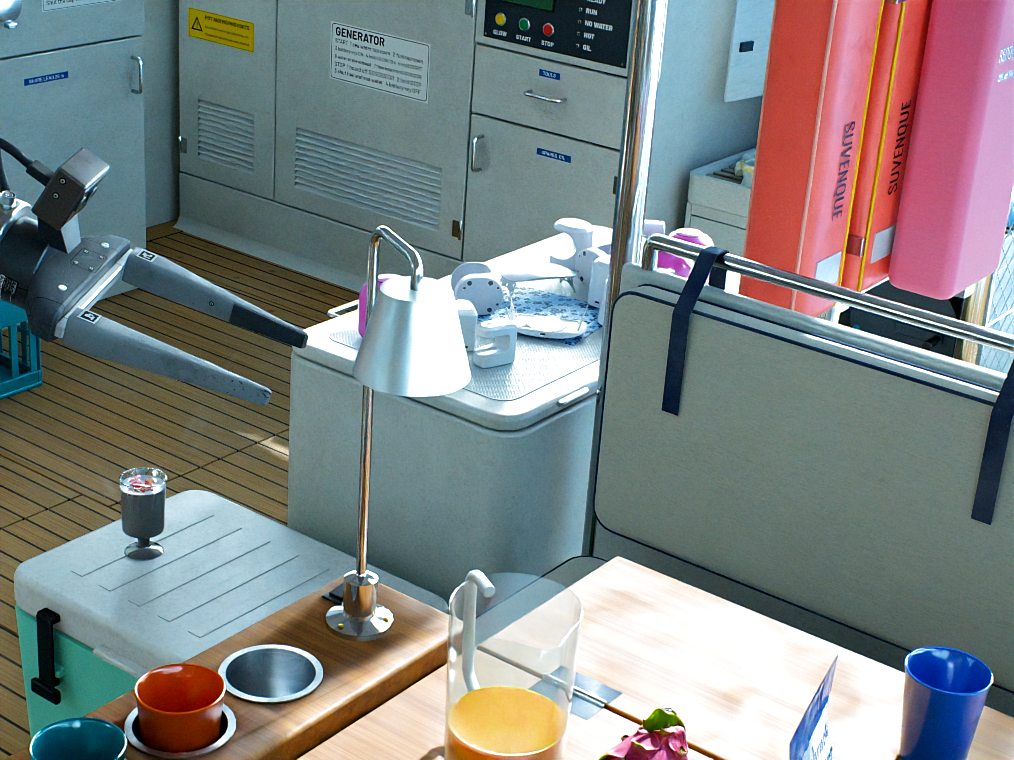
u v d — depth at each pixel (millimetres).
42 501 3451
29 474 3554
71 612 2425
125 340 1155
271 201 4801
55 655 2482
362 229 4630
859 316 4131
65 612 2434
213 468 3634
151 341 1162
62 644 2461
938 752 1519
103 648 2393
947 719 1501
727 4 4212
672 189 4255
